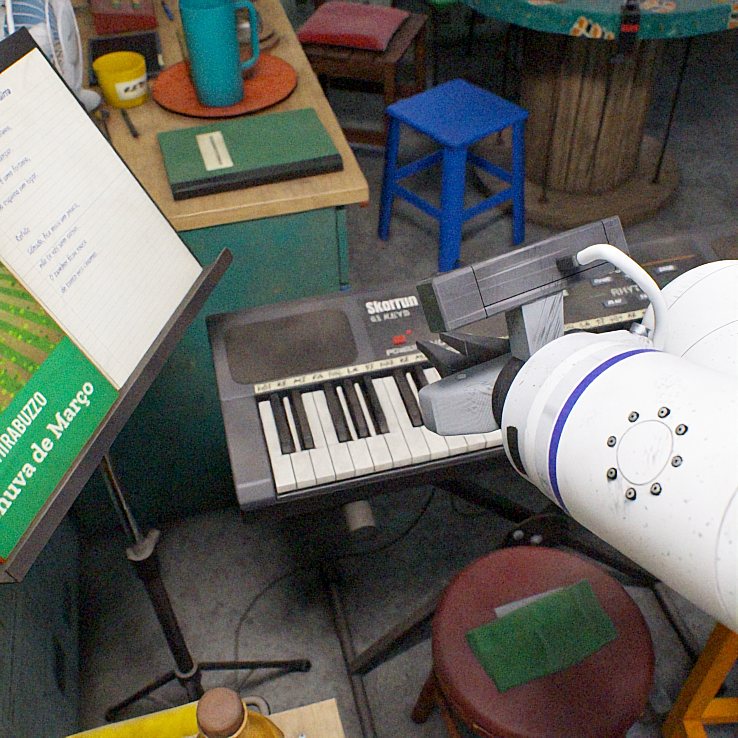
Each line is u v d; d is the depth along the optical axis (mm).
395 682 1605
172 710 892
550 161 2622
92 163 886
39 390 766
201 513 1906
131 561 1065
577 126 2592
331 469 970
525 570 1242
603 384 394
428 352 601
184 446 1740
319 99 1653
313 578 1775
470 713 1100
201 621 1708
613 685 1111
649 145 2976
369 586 1758
